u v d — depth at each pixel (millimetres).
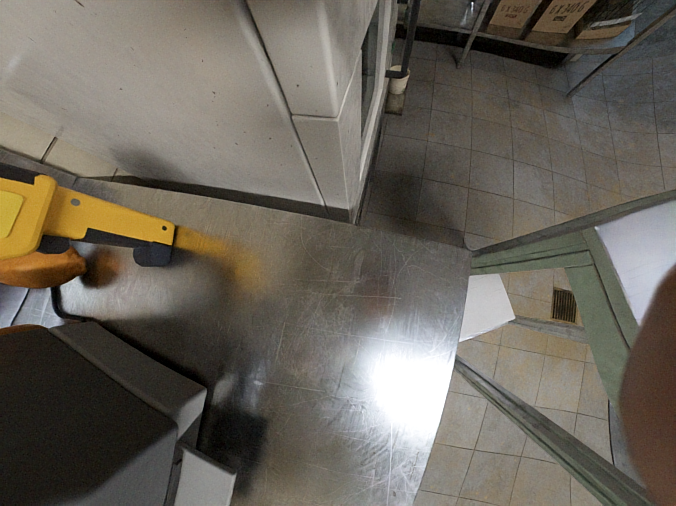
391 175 1102
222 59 88
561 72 1113
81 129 181
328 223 182
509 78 1147
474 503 728
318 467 143
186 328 180
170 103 127
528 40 884
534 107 1082
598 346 151
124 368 142
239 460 151
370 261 171
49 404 90
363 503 133
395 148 1132
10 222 77
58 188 99
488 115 1106
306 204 295
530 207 971
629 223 131
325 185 220
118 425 93
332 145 147
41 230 87
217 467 118
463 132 1102
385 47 298
